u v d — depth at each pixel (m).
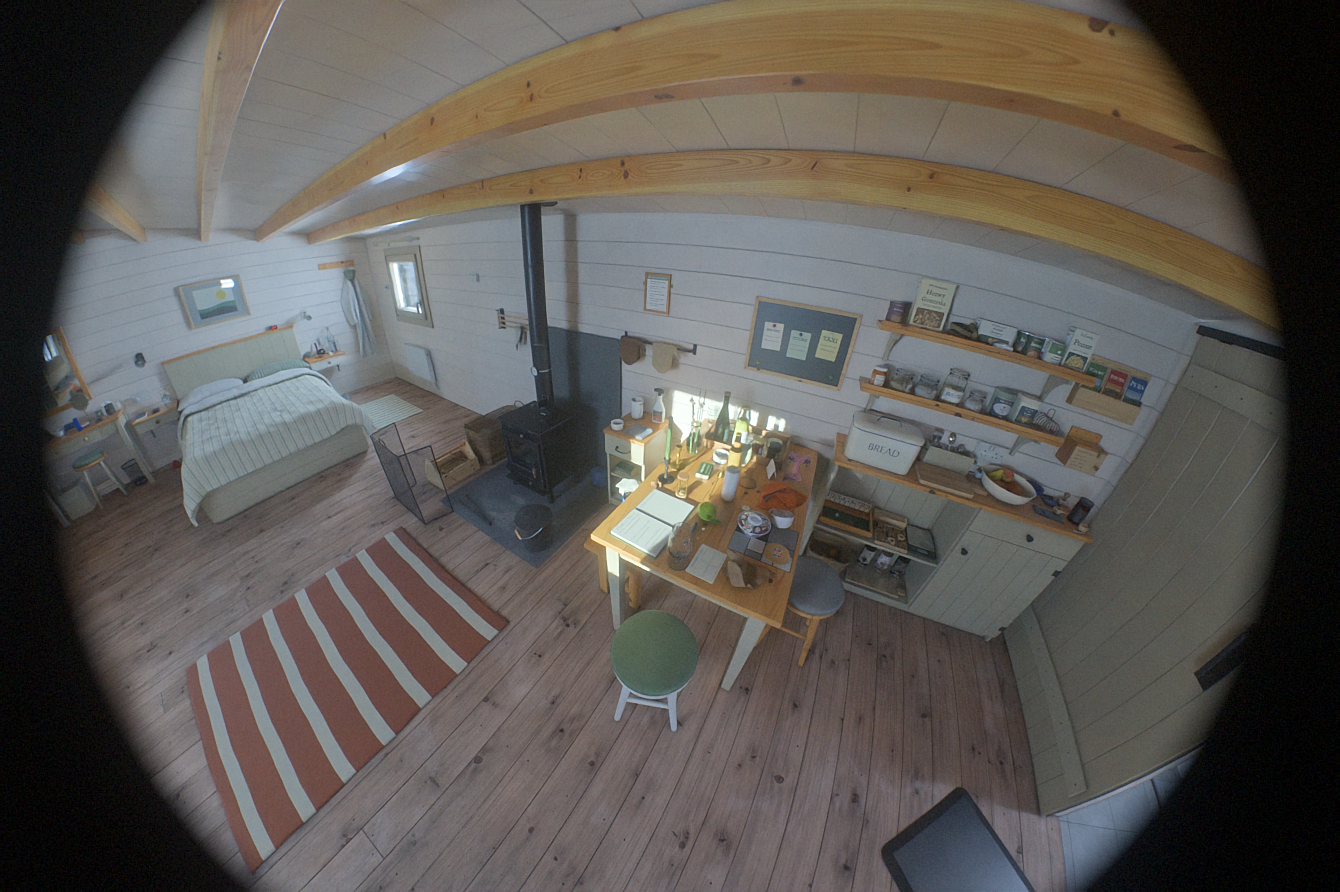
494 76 0.614
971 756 1.017
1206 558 0.552
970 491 1.328
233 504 1.783
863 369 1.619
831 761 1.094
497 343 2.931
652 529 1.268
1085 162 0.438
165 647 0.918
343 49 0.445
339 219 2.264
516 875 0.715
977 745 1.052
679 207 1.634
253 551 1.607
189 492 1.467
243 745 0.765
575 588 1.814
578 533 2.186
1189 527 0.649
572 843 0.831
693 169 1.000
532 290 1.928
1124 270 0.761
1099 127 0.258
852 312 1.536
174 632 1.002
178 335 2.015
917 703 1.270
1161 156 0.298
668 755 1.130
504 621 1.578
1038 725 0.998
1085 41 0.199
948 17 0.273
